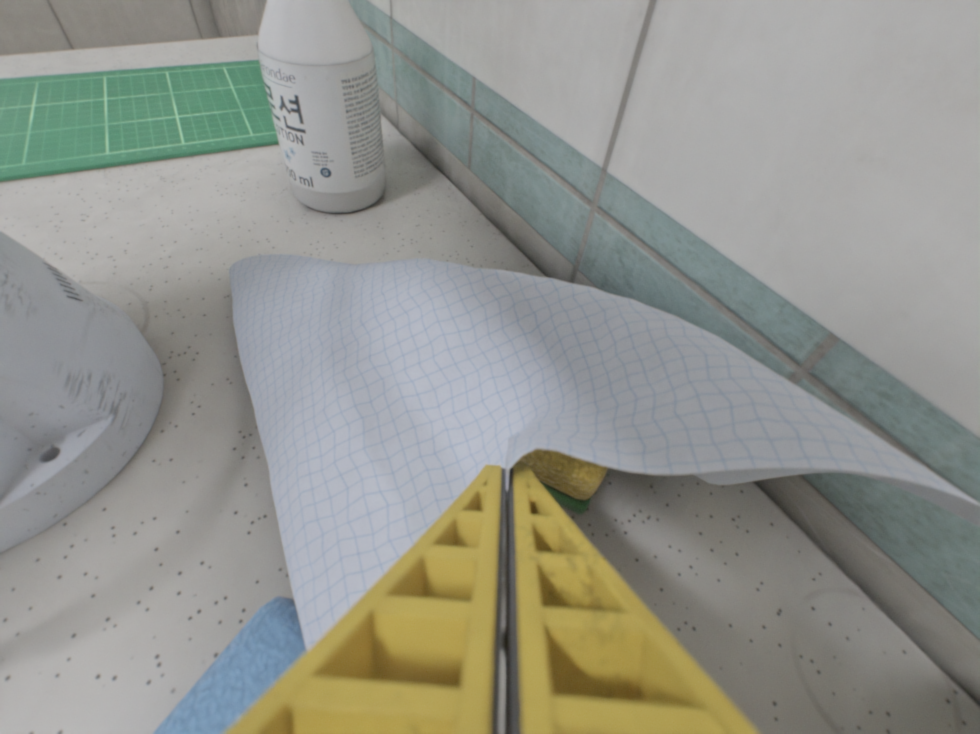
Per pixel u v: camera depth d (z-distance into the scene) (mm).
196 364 234
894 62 129
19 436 170
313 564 132
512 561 73
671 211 208
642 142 208
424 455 146
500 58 270
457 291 162
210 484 195
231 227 307
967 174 125
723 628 176
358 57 265
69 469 174
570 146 247
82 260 276
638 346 132
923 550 168
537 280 160
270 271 233
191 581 172
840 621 181
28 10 919
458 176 362
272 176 351
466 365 156
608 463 98
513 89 270
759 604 183
